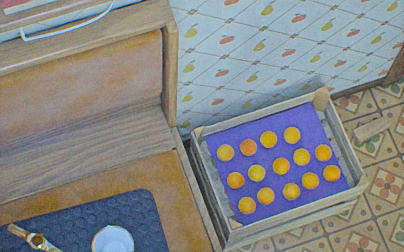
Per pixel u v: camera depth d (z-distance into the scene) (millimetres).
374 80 2555
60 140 2038
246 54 2057
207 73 2079
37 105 1762
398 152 2530
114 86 1810
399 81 2616
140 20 1628
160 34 1690
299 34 2059
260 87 2287
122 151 2036
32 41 1601
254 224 2193
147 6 1640
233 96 2277
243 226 2239
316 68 2304
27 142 2014
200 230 1943
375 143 2537
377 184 2491
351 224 2443
